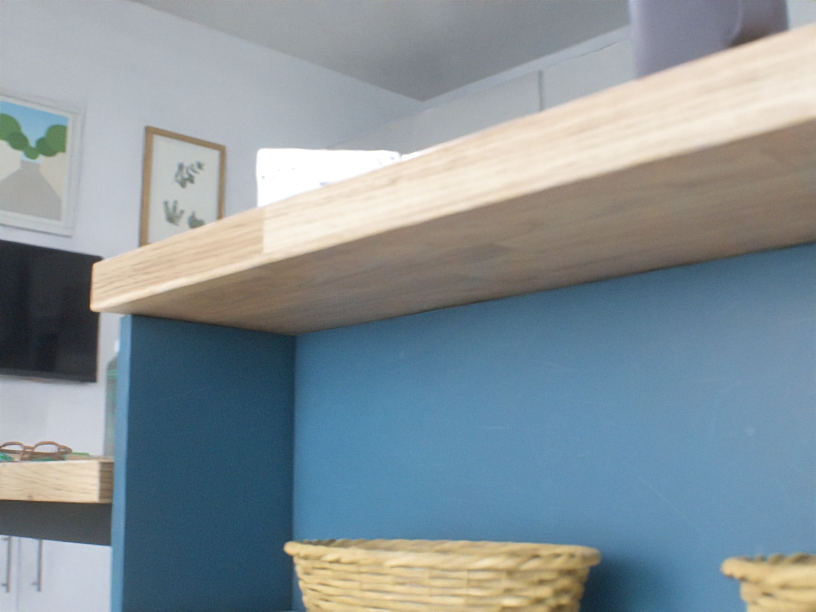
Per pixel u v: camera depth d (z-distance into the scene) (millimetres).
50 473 888
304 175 768
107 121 3604
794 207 531
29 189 3343
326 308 823
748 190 501
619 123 471
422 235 591
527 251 631
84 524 947
